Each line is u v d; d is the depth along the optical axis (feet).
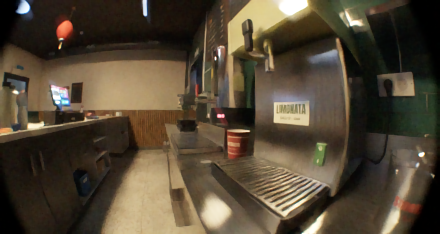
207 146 1.895
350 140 0.532
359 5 0.770
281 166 0.956
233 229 0.509
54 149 1.769
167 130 3.893
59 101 2.749
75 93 8.868
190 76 10.912
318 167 0.655
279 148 0.992
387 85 0.657
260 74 1.201
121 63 10.838
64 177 1.967
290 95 0.896
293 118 0.873
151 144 12.316
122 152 9.105
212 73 2.523
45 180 1.209
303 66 0.767
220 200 0.774
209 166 1.367
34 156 1.035
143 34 9.247
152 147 12.323
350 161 0.578
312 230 0.390
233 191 0.760
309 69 0.725
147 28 8.478
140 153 10.726
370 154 0.908
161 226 3.268
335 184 0.524
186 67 12.833
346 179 0.588
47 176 1.309
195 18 8.016
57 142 1.935
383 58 0.710
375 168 0.688
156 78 12.266
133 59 11.278
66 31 3.363
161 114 12.576
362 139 0.733
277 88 1.015
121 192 4.647
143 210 3.882
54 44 5.334
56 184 1.553
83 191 2.948
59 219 1.198
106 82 10.371
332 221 0.391
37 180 0.970
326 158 0.611
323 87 0.642
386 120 0.765
